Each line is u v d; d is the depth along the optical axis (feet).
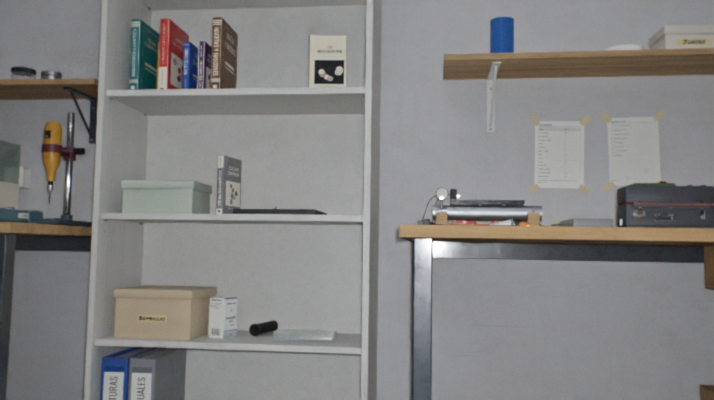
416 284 4.655
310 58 6.438
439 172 6.856
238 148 7.094
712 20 6.645
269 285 6.938
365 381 5.779
